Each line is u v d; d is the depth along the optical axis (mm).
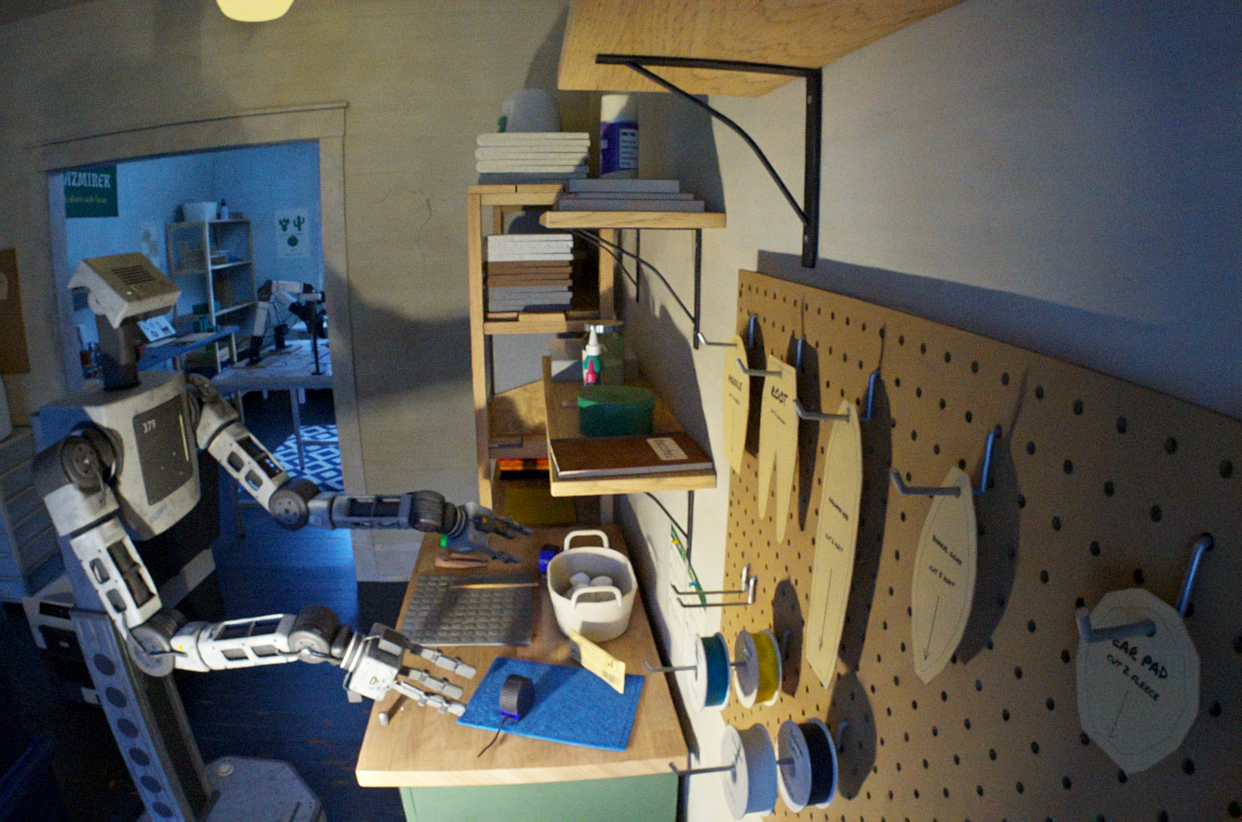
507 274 1804
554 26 2685
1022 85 295
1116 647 204
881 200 454
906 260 427
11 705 1286
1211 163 193
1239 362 190
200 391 1347
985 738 304
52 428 1007
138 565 1008
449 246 2871
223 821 1422
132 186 4714
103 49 2387
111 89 2445
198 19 2437
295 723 2170
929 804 350
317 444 4570
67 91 2403
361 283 2856
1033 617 276
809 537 548
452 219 2843
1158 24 204
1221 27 175
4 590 2532
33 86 2359
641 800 1105
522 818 1084
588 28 431
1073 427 253
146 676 1291
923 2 335
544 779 1004
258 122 2589
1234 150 182
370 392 2983
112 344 1100
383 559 3177
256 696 2284
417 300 2910
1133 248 239
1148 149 223
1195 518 190
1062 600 257
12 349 2632
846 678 473
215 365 5679
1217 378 201
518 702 1088
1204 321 205
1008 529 297
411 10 2582
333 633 1006
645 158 1419
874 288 474
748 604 692
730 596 785
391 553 3174
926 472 371
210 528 2569
